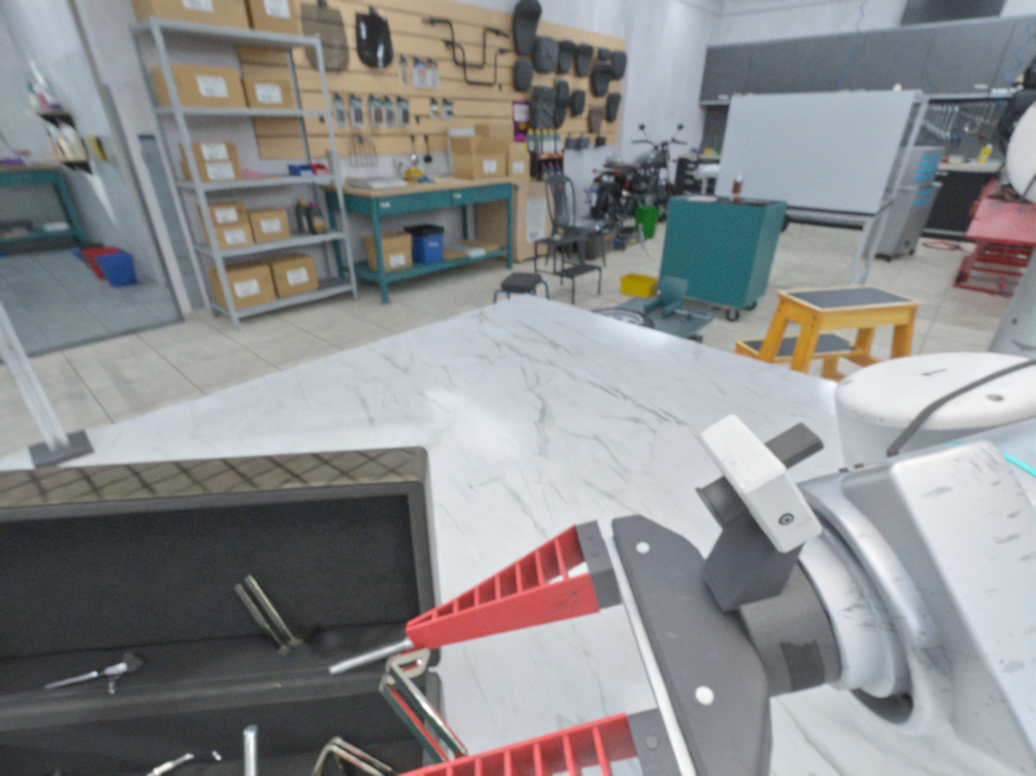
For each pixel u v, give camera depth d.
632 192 6.451
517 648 0.412
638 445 0.674
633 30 6.225
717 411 0.755
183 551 0.304
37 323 3.612
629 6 6.151
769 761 0.174
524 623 0.252
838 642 0.184
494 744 0.348
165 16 2.732
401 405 0.769
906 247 5.385
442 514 0.554
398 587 0.334
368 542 0.316
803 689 0.193
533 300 1.233
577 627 0.429
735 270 3.470
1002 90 5.794
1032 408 0.238
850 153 3.289
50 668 0.318
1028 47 5.557
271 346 3.243
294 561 0.316
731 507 0.175
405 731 0.338
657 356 0.935
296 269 3.775
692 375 0.864
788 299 2.173
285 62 3.569
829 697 0.377
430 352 0.949
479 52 4.757
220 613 0.326
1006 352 0.568
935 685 0.163
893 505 0.167
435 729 0.207
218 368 2.949
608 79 6.167
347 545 0.315
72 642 0.323
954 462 0.162
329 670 0.318
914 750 0.345
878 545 0.176
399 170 4.543
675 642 0.195
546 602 0.246
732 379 0.850
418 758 0.331
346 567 0.322
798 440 0.177
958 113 6.355
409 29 4.174
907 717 0.192
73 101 4.388
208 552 0.306
